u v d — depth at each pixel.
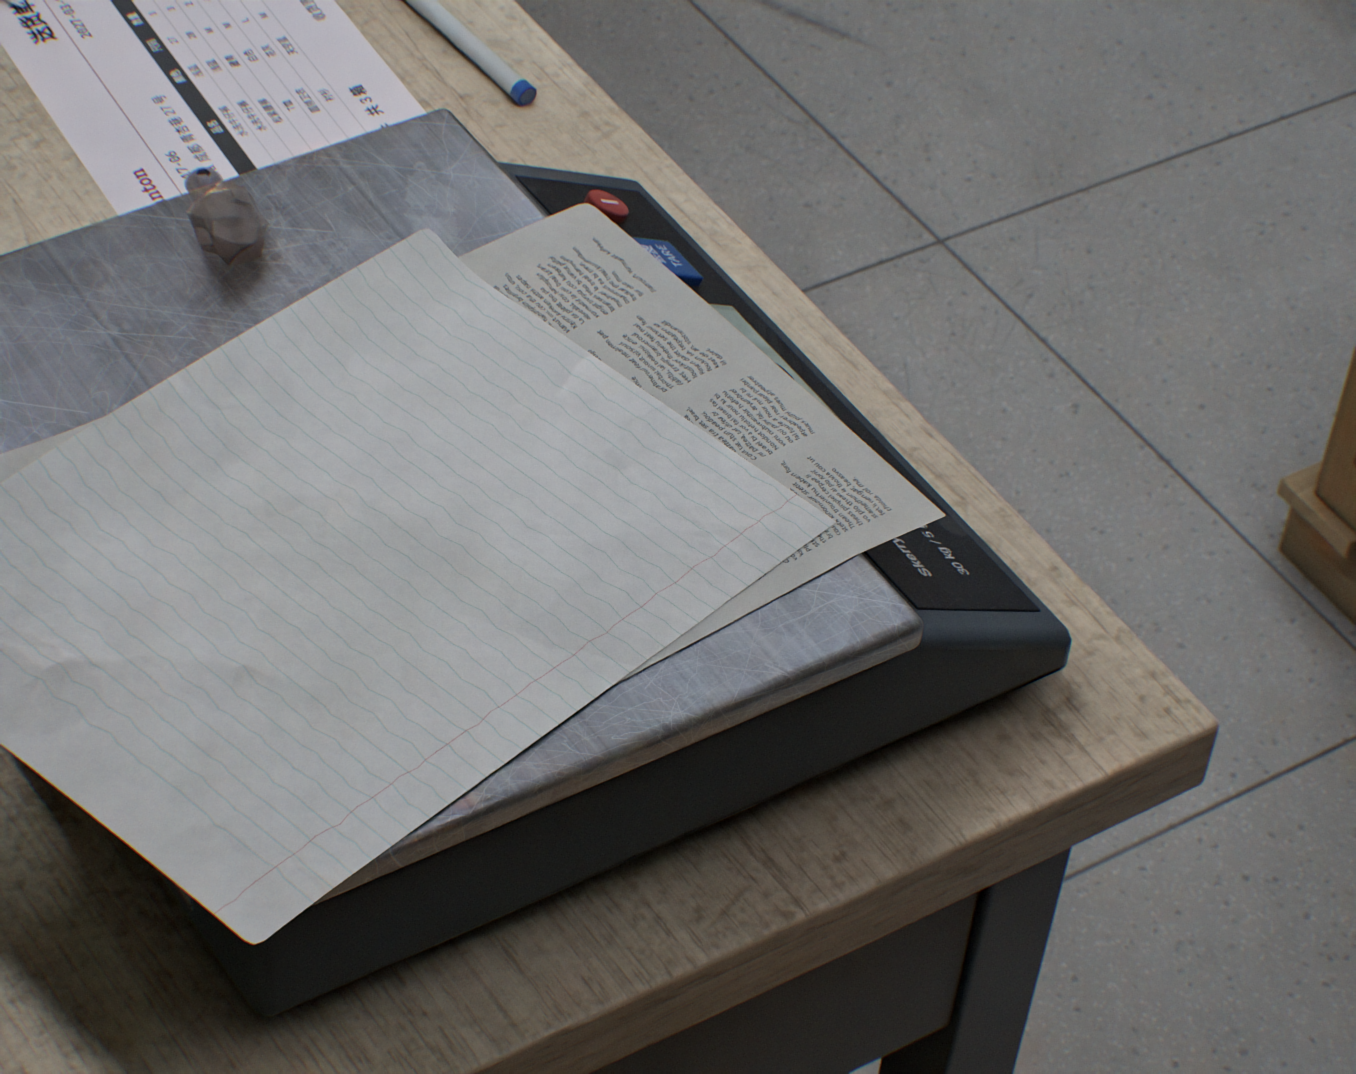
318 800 1.100
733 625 1.171
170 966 1.163
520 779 1.115
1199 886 2.417
